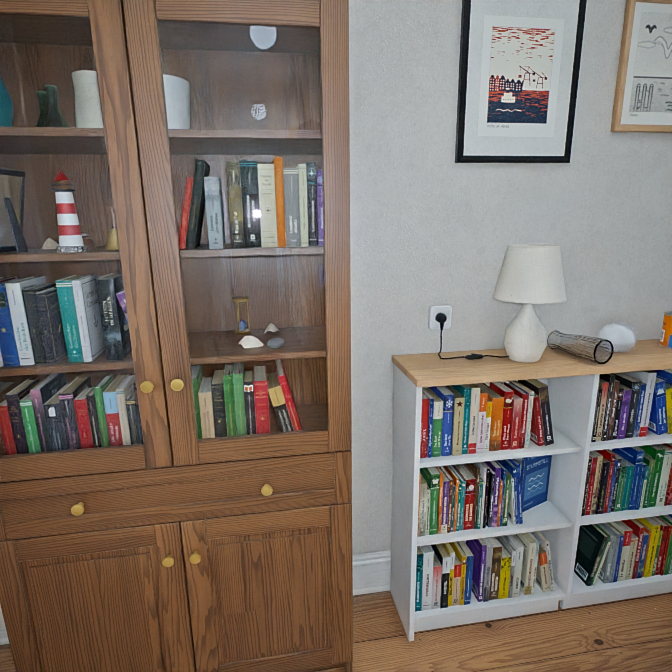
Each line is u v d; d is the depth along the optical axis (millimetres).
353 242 1551
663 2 1506
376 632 1702
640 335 1817
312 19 1042
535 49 1481
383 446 1754
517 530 1642
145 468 1233
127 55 1009
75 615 1306
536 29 1467
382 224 1552
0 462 1169
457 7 1429
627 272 1741
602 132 1597
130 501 1256
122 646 1354
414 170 1526
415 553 1574
